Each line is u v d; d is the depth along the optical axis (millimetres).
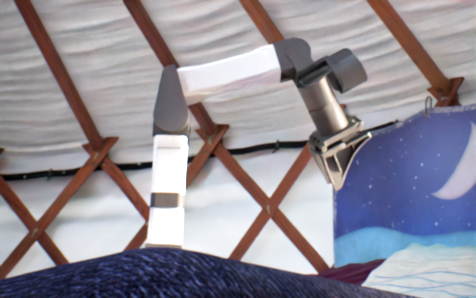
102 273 1371
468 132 3582
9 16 3949
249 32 3851
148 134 4274
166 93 2239
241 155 4168
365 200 3750
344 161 2309
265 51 2290
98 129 4294
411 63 3800
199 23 3857
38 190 4360
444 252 2783
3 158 4427
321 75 2280
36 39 3961
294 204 4028
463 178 3536
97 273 1376
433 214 3580
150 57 4015
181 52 3972
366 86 3907
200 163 4161
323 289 1517
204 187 4184
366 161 3810
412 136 3715
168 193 2192
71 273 1418
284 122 4109
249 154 4158
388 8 3611
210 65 2285
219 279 1367
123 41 3976
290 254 3976
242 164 4156
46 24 3972
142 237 4138
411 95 3899
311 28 3769
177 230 2165
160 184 2198
